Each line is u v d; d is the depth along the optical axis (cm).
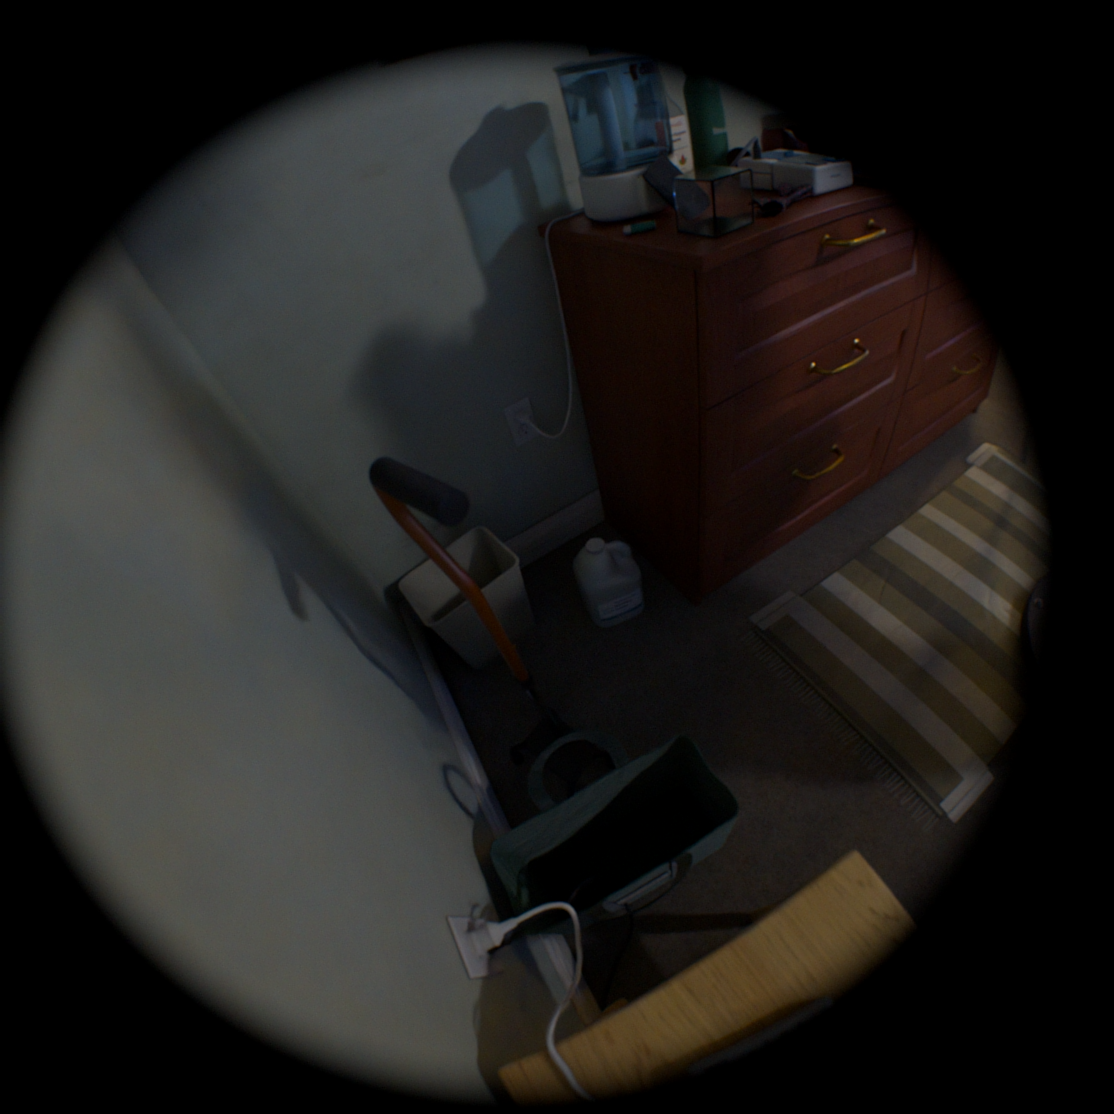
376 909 37.4
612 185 68.3
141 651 28.9
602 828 93.2
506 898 72.4
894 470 129.6
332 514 108.9
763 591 118.7
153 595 33.3
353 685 64.8
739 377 73.5
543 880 91.0
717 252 56.0
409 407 101.0
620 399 98.9
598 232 72.9
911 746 85.7
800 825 84.6
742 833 87.0
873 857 76.8
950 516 114.0
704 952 76.3
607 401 104.7
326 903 31.9
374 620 98.0
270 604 53.5
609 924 83.7
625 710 109.9
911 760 84.1
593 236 72.8
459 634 112.6
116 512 33.6
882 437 107.6
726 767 95.7
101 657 25.1
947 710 87.1
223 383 81.6
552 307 100.5
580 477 136.1
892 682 94.6
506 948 58.7
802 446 93.9
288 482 92.7
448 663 132.6
